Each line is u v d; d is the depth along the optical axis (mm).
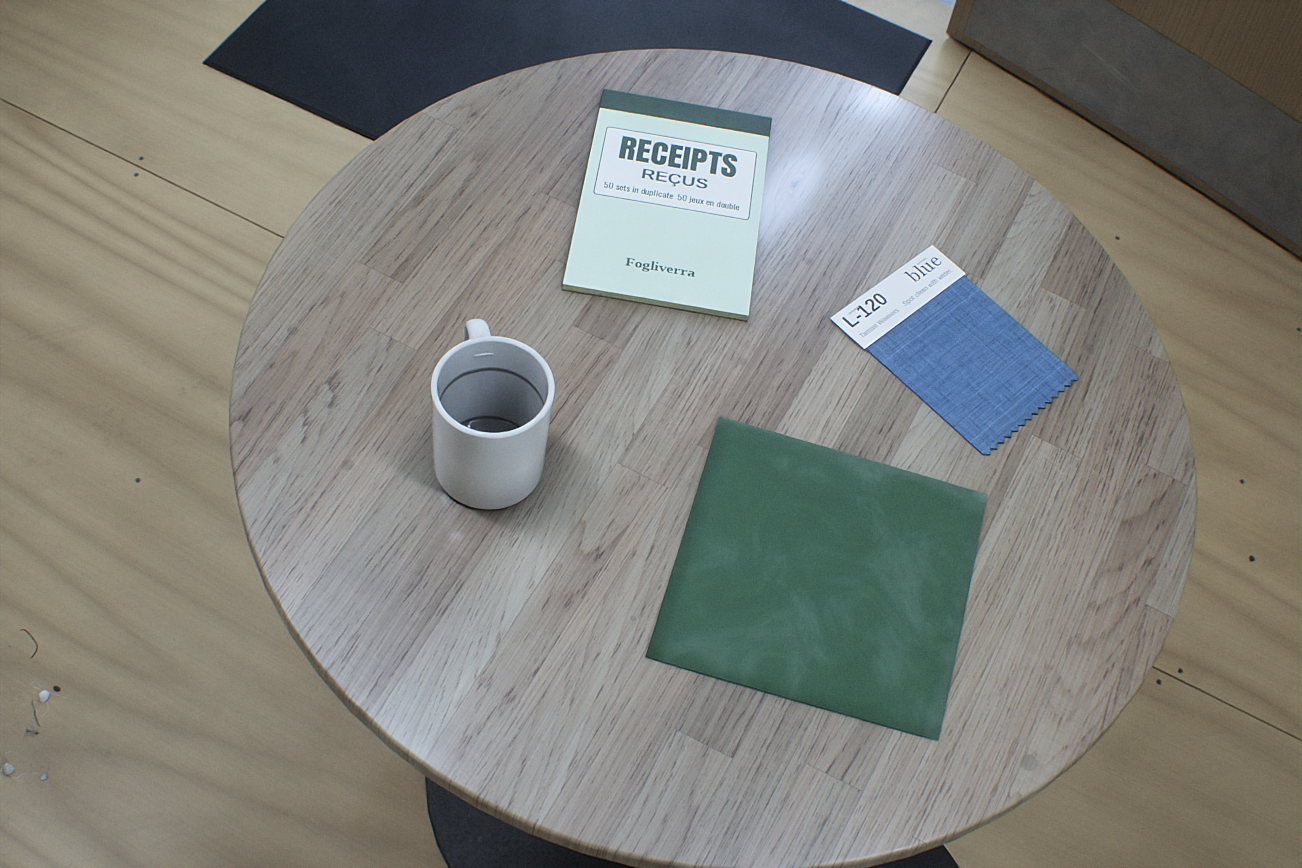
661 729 1074
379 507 1142
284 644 1882
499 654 1091
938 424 1232
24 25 2388
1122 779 1897
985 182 1375
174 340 2096
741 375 1237
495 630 1100
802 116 1393
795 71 1423
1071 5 2365
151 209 2211
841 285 1295
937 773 1076
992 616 1146
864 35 2542
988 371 1263
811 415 1224
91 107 2305
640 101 1371
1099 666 1132
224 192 2240
